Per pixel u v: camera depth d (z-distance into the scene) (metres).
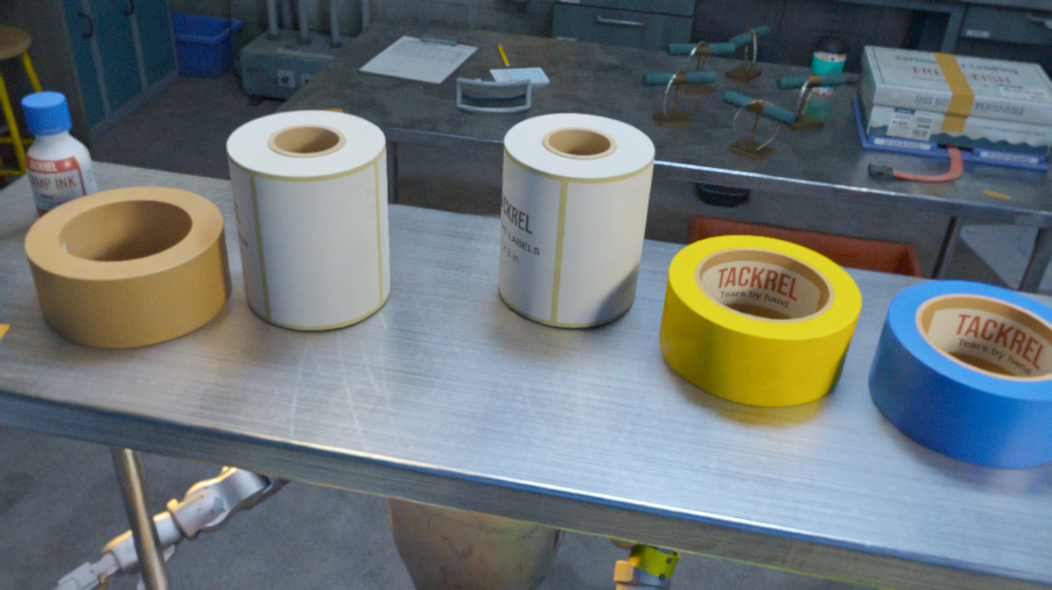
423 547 1.068
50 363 0.547
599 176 0.545
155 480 2.415
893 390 0.534
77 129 3.631
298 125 0.580
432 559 1.073
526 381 0.555
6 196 0.704
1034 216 1.970
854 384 0.569
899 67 2.216
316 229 0.547
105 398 0.524
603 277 0.584
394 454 0.499
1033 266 2.067
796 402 0.548
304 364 0.558
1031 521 0.482
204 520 1.140
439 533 1.037
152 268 0.546
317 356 0.565
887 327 0.542
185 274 0.558
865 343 0.604
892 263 2.668
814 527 0.471
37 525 2.274
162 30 4.368
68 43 3.451
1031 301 0.565
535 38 2.699
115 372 0.543
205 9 4.741
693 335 0.546
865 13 4.151
